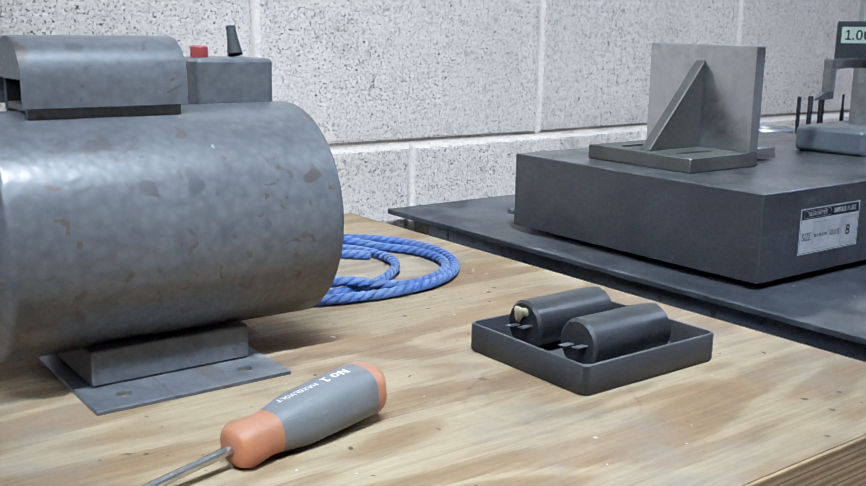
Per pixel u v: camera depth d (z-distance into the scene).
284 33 1.072
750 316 0.827
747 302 0.796
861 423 0.553
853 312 0.772
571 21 1.317
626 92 1.404
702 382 0.614
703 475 0.486
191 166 0.579
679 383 0.612
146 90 0.588
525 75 1.286
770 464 0.499
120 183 0.552
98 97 0.572
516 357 0.630
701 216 0.864
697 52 0.999
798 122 1.537
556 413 0.561
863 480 0.545
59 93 0.559
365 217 1.124
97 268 0.544
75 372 0.608
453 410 0.563
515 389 0.597
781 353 0.671
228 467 0.487
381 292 0.782
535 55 1.290
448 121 1.225
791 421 0.555
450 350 0.667
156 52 0.593
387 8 1.143
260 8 1.050
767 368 0.641
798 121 1.537
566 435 0.531
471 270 0.887
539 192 1.026
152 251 0.560
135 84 0.583
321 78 1.108
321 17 1.095
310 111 1.107
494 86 1.258
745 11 1.528
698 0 1.460
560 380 0.599
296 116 0.644
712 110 0.993
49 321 0.543
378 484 0.471
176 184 0.570
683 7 1.443
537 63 1.297
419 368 0.632
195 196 0.575
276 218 0.604
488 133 1.266
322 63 1.106
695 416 0.560
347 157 1.147
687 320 0.744
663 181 0.893
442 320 0.735
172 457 0.497
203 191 0.578
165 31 0.993
